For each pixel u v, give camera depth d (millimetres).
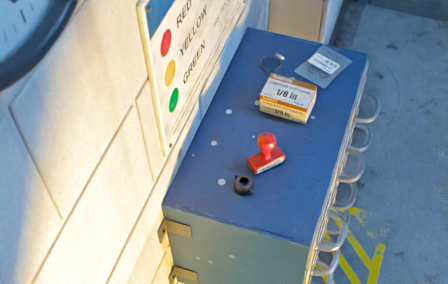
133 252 937
